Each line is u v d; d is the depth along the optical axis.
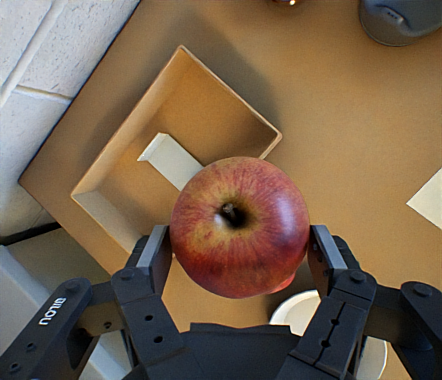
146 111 0.367
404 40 0.304
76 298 0.119
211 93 0.371
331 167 0.352
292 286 0.377
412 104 0.328
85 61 0.387
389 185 0.341
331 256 0.137
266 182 0.145
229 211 0.141
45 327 0.107
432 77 0.322
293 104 0.354
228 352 0.097
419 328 0.106
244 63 0.361
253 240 0.140
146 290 0.121
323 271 0.134
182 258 0.152
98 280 0.597
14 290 0.472
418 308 0.108
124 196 0.411
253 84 0.362
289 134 0.359
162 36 0.379
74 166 0.427
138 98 0.395
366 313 0.106
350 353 0.089
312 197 0.361
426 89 0.324
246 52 0.360
